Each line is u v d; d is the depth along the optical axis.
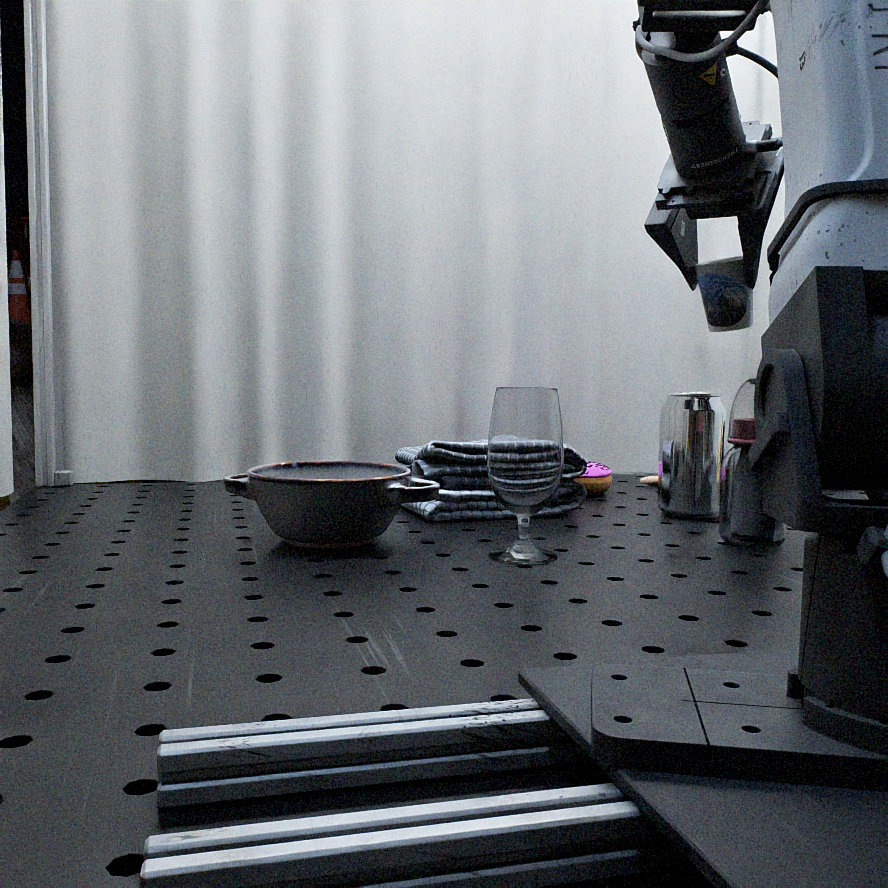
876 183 0.293
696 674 0.332
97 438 1.103
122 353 1.114
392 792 0.313
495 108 1.196
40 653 0.455
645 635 0.501
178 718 0.375
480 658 0.458
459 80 1.185
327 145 1.137
